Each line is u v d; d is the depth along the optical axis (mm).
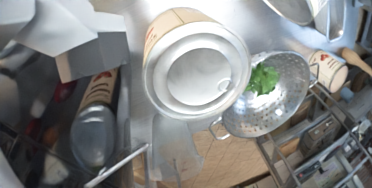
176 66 207
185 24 175
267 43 386
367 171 2575
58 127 86
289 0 222
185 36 184
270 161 1950
